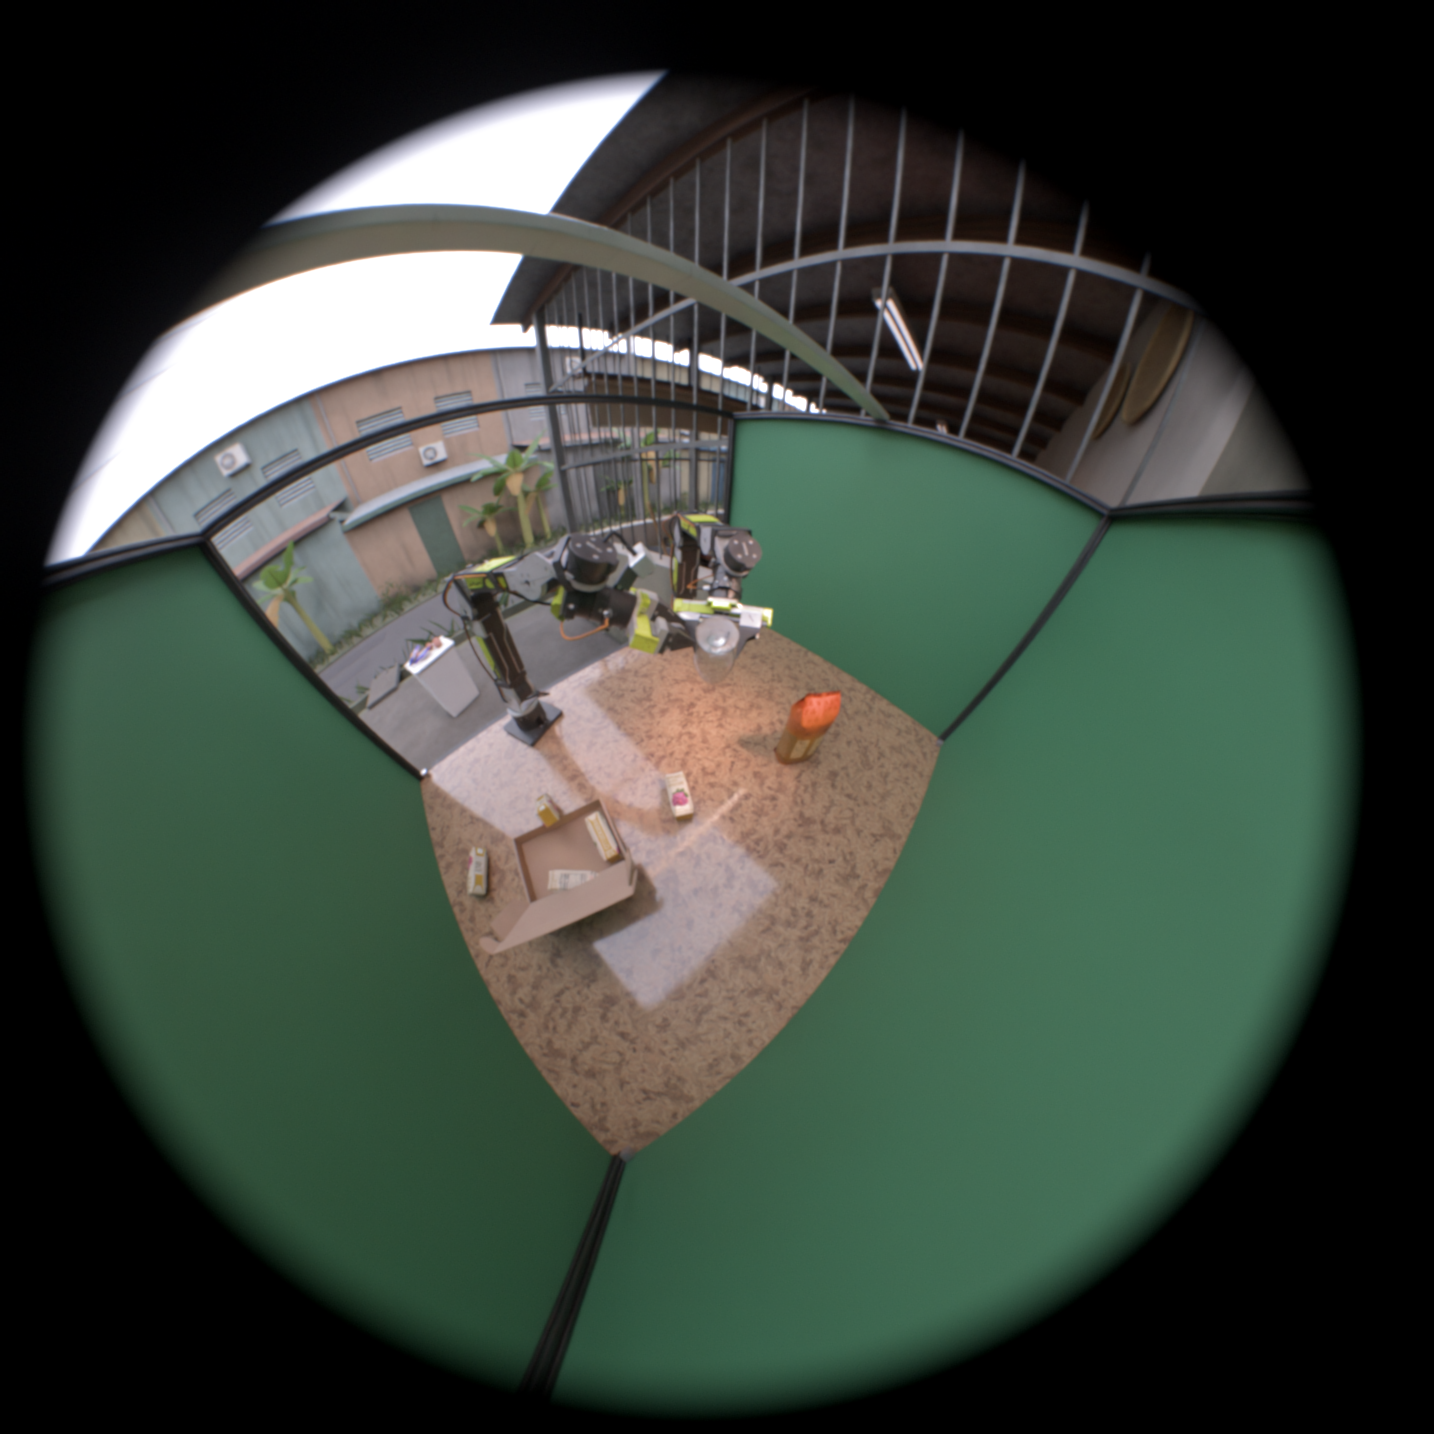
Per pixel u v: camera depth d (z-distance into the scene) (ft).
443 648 5.300
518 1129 0.476
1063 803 0.516
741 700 2.653
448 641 5.489
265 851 0.353
